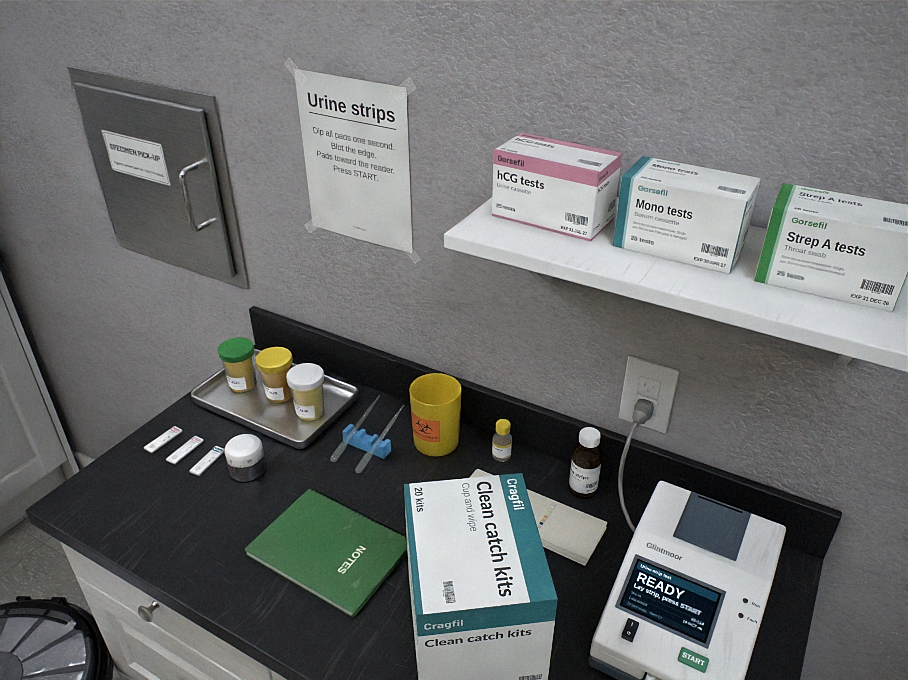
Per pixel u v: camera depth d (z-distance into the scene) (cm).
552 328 119.3
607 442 122.9
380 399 144.1
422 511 94.1
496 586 84.8
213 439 134.6
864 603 115.1
